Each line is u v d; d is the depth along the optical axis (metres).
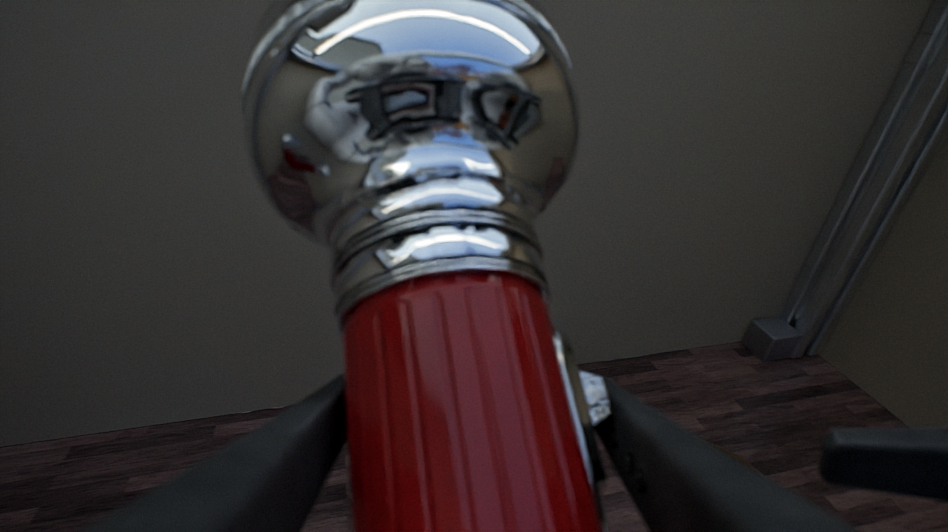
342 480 0.399
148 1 0.275
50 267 0.339
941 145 0.439
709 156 0.430
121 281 0.357
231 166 0.334
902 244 0.477
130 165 0.318
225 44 0.295
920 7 0.403
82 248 0.338
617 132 0.394
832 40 0.399
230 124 0.320
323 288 0.403
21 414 0.395
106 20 0.275
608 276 0.476
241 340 0.410
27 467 0.393
